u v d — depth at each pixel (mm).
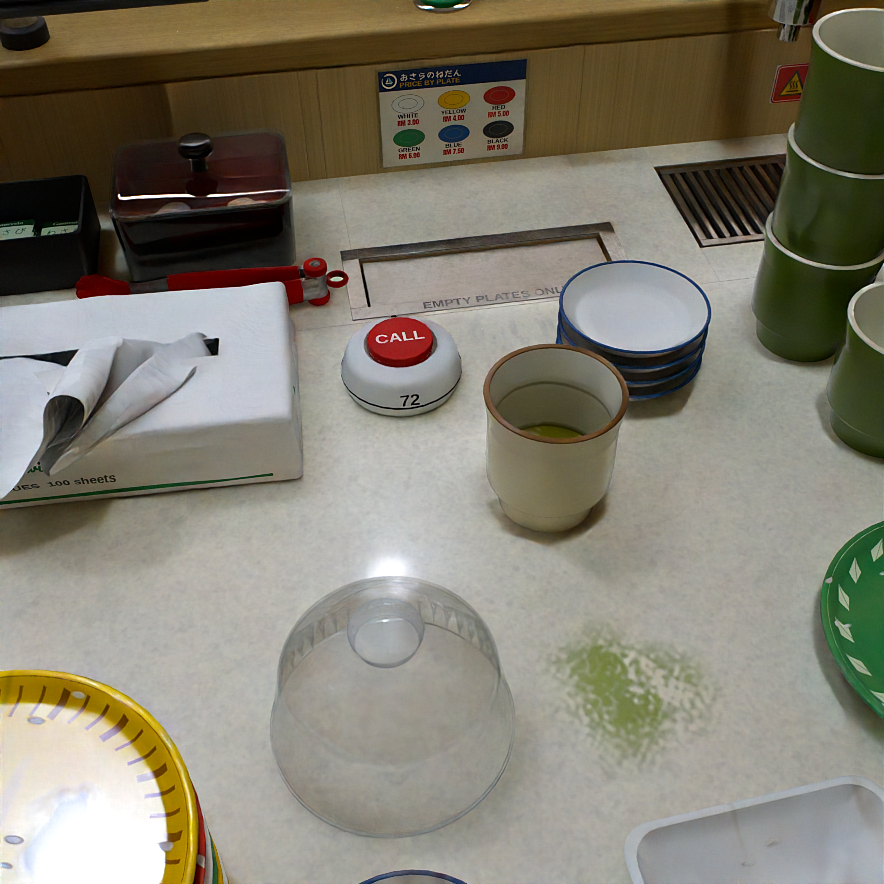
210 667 530
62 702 401
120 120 773
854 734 502
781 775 488
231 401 588
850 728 504
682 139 867
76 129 772
